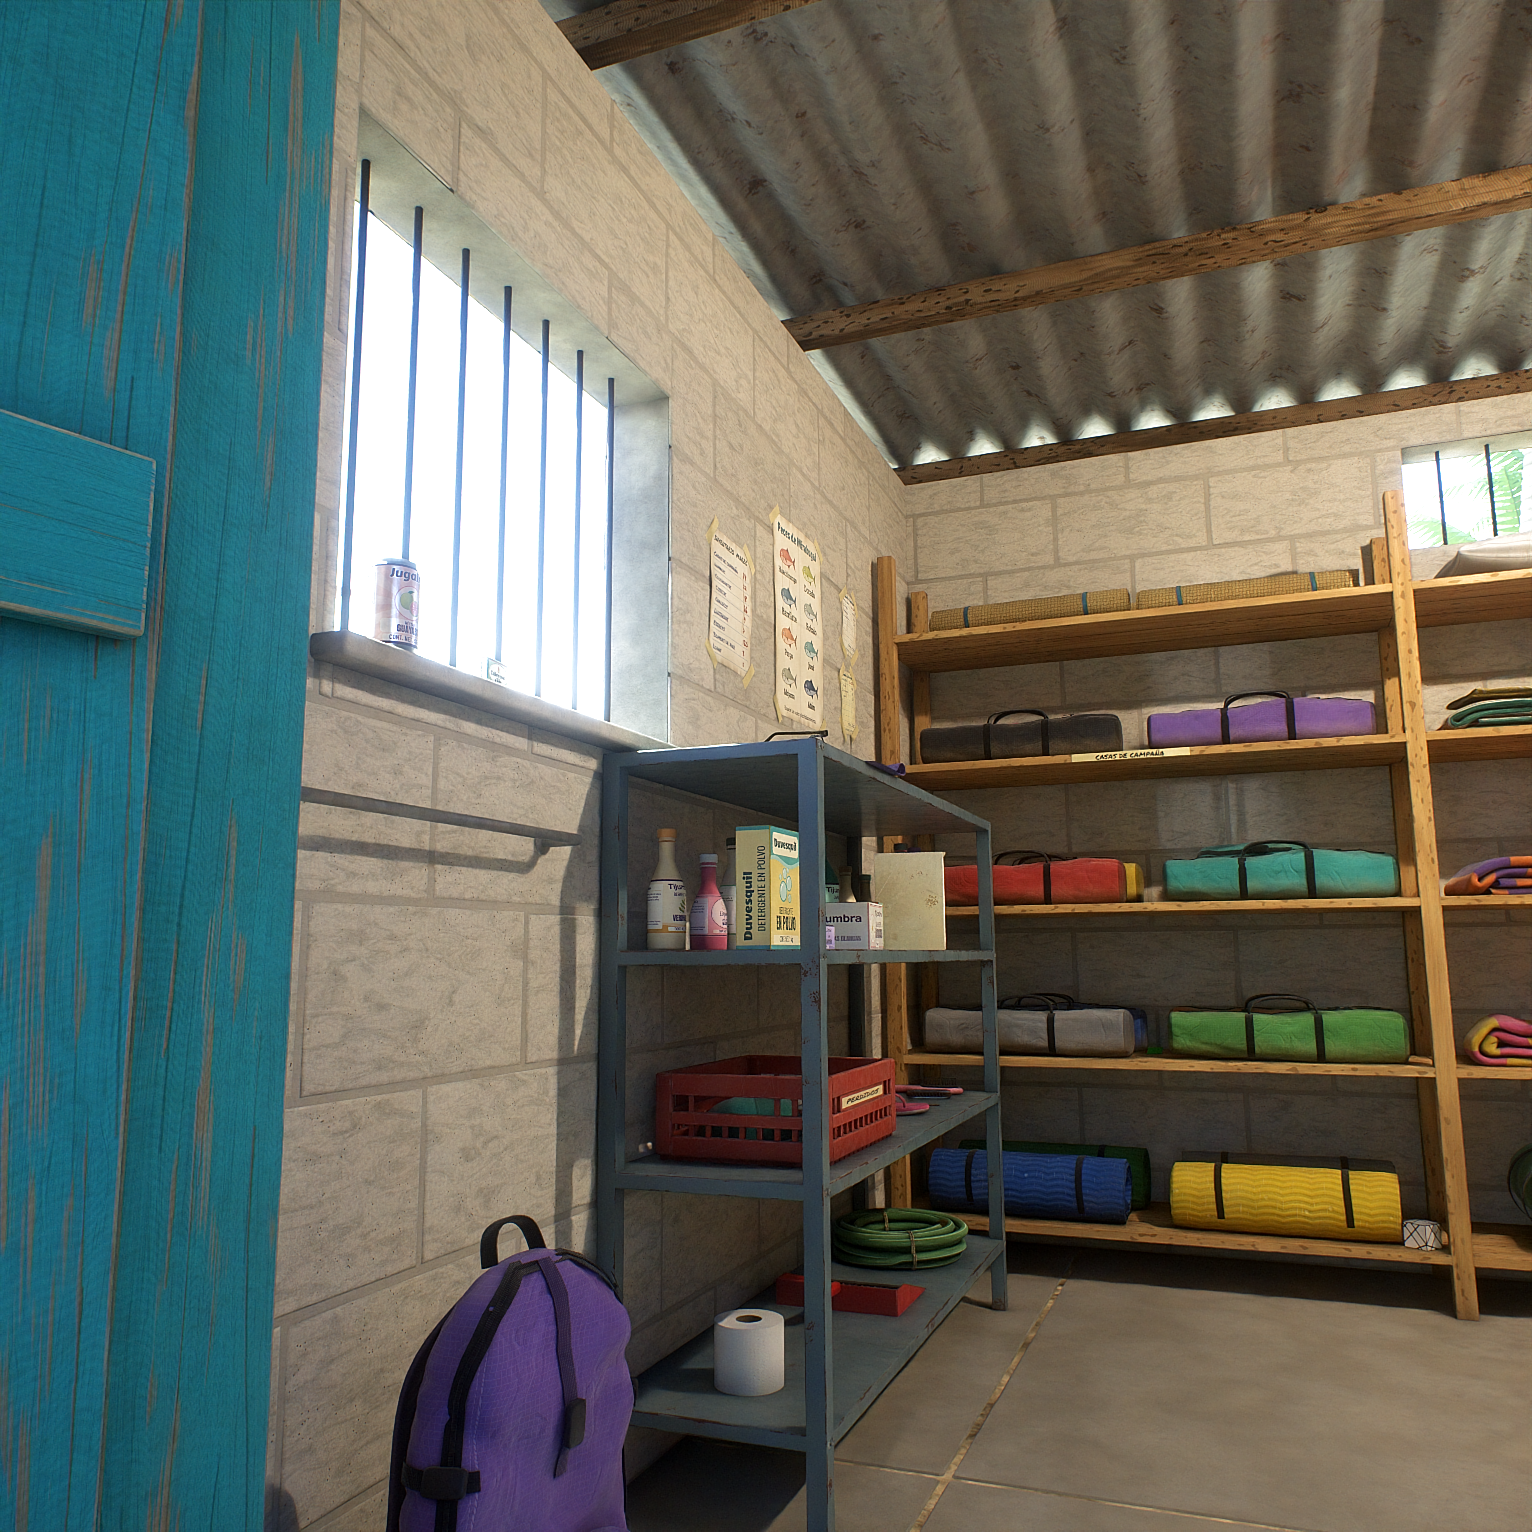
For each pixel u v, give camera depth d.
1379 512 3.507
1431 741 3.013
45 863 0.623
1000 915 3.446
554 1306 1.247
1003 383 3.617
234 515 0.778
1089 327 3.251
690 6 2.087
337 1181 1.391
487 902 1.702
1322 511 3.565
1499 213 2.639
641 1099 2.079
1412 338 3.390
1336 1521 1.815
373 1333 1.431
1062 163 2.588
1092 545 3.799
